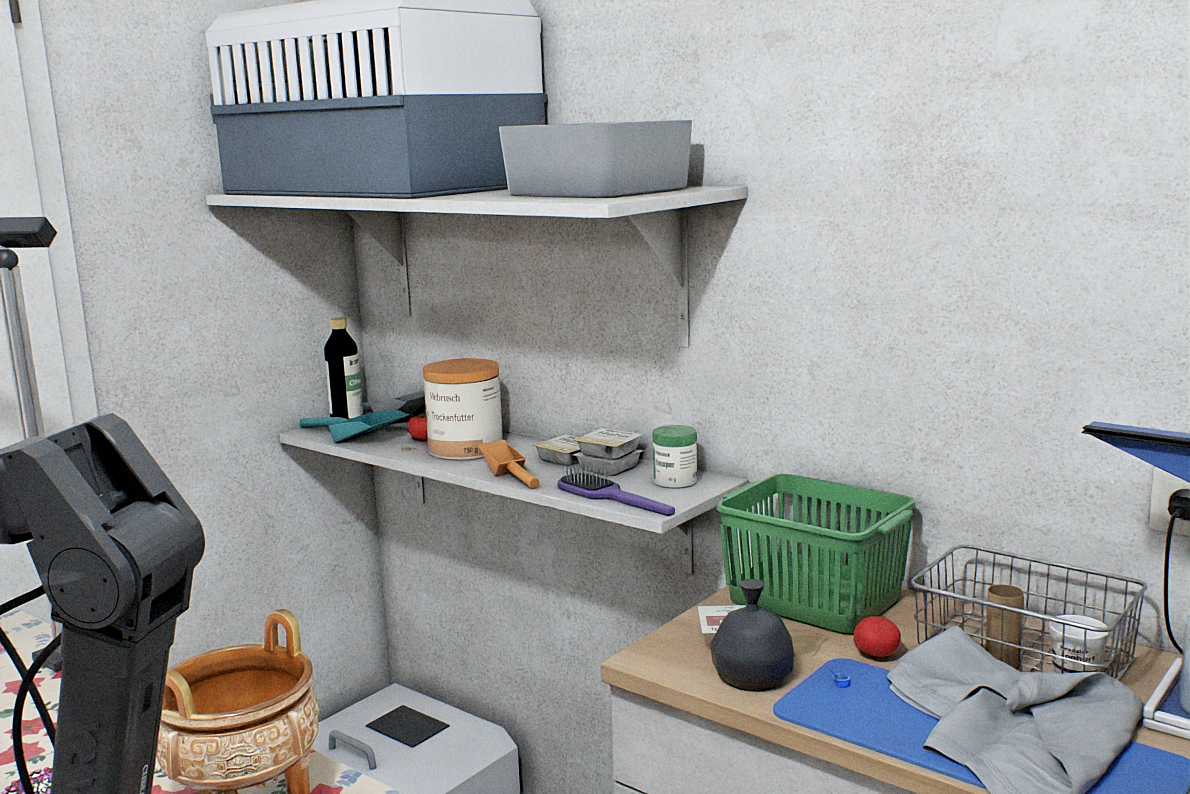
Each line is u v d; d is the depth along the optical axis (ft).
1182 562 4.707
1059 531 4.999
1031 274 4.852
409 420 6.909
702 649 4.960
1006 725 4.212
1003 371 5.011
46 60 5.875
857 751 4.138
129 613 2.305
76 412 6.211
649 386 6.269
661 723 4.790
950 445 5.234
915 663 4.577
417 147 5.581
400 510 7.862
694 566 6.324
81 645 2.355
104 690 2.376
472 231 6.885
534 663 7.313
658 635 5.109
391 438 7.007
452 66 5.697
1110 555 4.883
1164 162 4.451
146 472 2.440
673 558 6.408
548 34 6.220
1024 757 3.940
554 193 5.335
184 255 6.653
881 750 4.115
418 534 7.791
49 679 4.710
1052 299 4.818
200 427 6.867
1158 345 4.596
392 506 7.909
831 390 5.563
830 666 4.741
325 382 7.551
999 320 4.977
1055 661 4.586
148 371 6.564
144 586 2.320
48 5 5.903
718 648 4.596
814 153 5.368
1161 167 4.461
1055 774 3.885
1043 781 3.850
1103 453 4.815
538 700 7.360
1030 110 4.722
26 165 5.812
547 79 6.287
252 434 7.158
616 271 6.252
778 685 4.627
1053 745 4.010
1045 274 4.816
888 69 5.064
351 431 6.834
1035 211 4.790
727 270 5.800
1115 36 4.471
